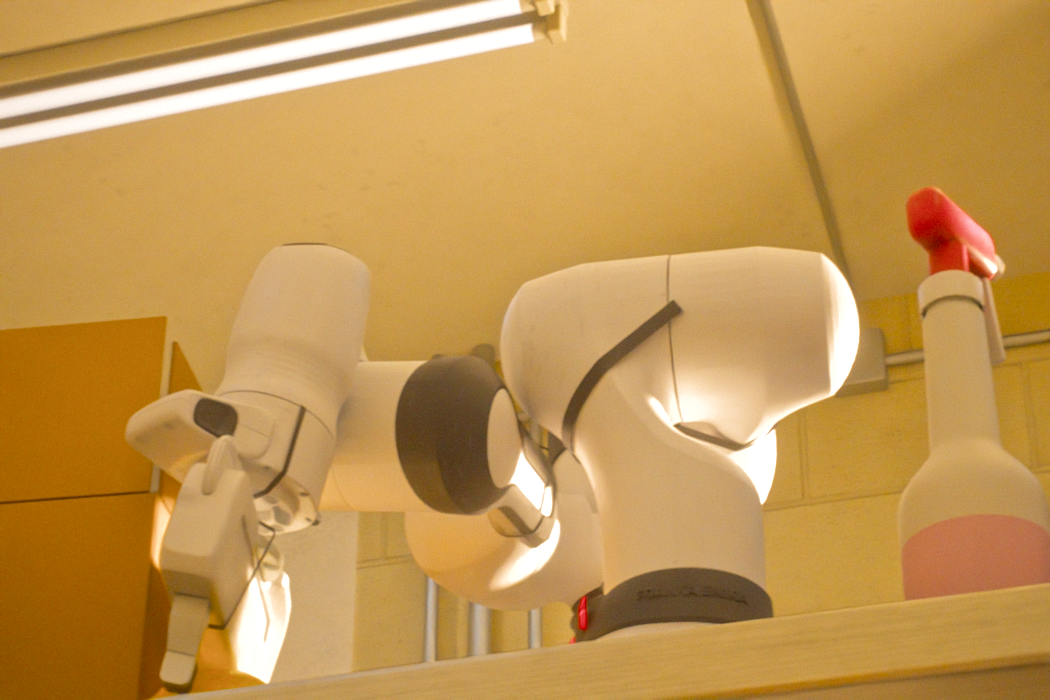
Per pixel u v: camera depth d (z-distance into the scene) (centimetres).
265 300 146.4
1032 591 109.5
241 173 378.2
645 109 363.4
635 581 143.8
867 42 349.4
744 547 145.8
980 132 368.3
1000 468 121.3
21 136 355.1
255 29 339.9
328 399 145.2
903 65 354.1
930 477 122.1
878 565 384.9
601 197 383.6
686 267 154.8
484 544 166.9
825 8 342.8
